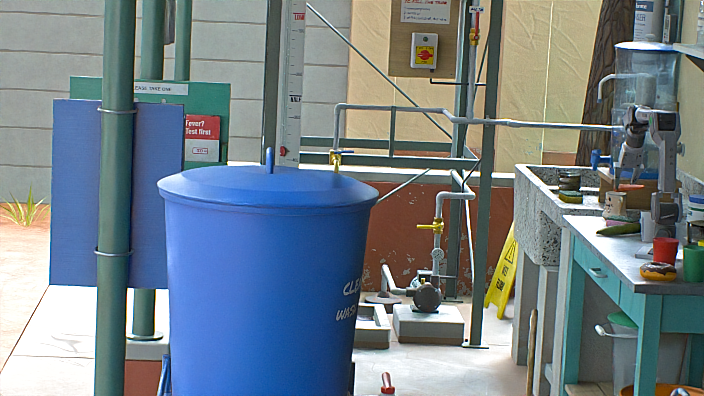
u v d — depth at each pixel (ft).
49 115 33.683
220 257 9.923
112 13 11.148
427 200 27.198
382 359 23.131
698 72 20.879
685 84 21.471
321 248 9.967
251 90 33.828
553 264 21.466
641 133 18.478
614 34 30.201
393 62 23.401
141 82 15.196
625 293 16.845
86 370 21.816
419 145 26.717
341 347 10.281
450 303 26.828
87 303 25.559
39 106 33.645
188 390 10.245
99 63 33.578
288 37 23.240
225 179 10.104
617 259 17.066
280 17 23.220
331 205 9.888
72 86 15.169
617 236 18.388
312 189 10.001
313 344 10.092
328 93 33.922
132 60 11.249
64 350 22.754
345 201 9.975
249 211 9.788
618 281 17.115
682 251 17.474
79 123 11.447
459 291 27.460
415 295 24.282
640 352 16.053
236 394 10.072
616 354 20.071
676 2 21.878
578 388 19.582
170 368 11.183
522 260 23.015
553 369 20.466
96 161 11.494
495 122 23.503
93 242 11.579
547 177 23.198
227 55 33.693
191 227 10.002
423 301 24.260
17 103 33.612
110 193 11.325
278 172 10.293
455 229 26.979
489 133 23.629
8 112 33.630
